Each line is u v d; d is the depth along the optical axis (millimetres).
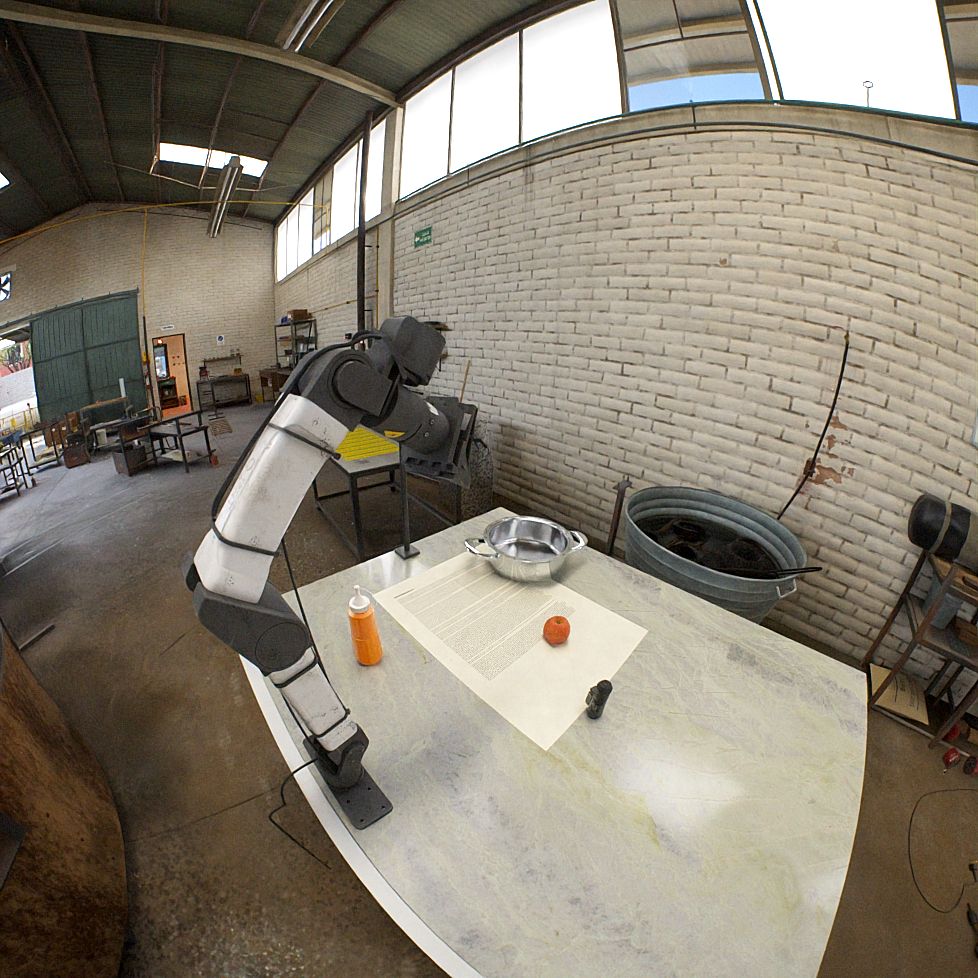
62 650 1211
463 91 2459
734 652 730
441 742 567
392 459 2278
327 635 791
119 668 1276
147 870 499
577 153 1964
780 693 591
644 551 1240
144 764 887
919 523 920
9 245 2630
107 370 5898
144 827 647
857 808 275
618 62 1408
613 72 1495
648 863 341
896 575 1172
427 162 3144
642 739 556
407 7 1519
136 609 1698
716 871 296
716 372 1837
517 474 3319
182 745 1039
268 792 976
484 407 3424
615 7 1097
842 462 1382
